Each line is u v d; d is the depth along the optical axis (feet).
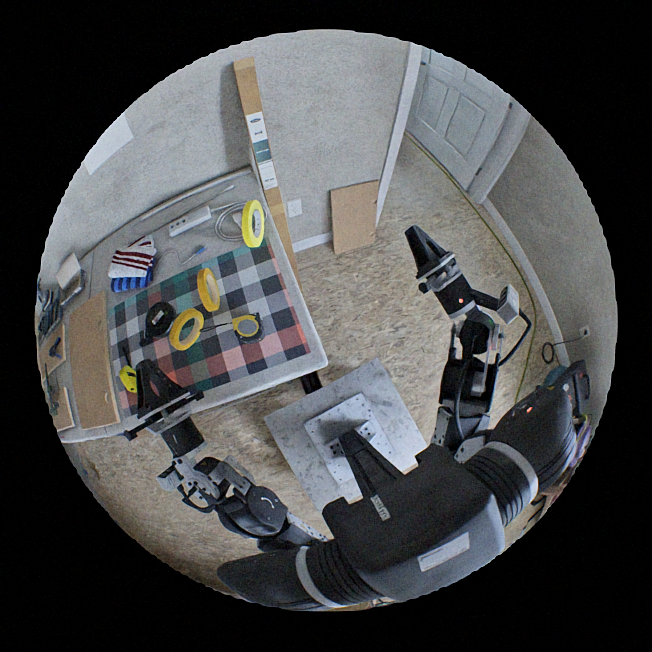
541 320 4.798
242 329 2.034
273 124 2.347
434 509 0.446
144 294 2.241
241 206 2.533
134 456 3.837
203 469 0.979
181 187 2.620
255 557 0.561
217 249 2.380
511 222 5.020
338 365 4.503
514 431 0.579
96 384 1.896
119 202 2.220
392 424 2.771
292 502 3.794
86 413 1.787
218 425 4.157
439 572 0.304
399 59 1.630
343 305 4.809
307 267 5.023
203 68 1.157
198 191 2.593
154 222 2.504
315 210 4.195
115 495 3.392
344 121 2.609
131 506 3.389
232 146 2.422
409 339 4.645
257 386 2.032
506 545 2.961
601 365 2.857
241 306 2.214
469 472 0.552
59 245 1.855
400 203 5.538
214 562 3.181
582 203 2.364
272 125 2.356
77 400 1.814
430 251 1.175
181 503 3.634
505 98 2.310
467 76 2.760
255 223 2.445
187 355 2.082
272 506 1.026
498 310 0.993
